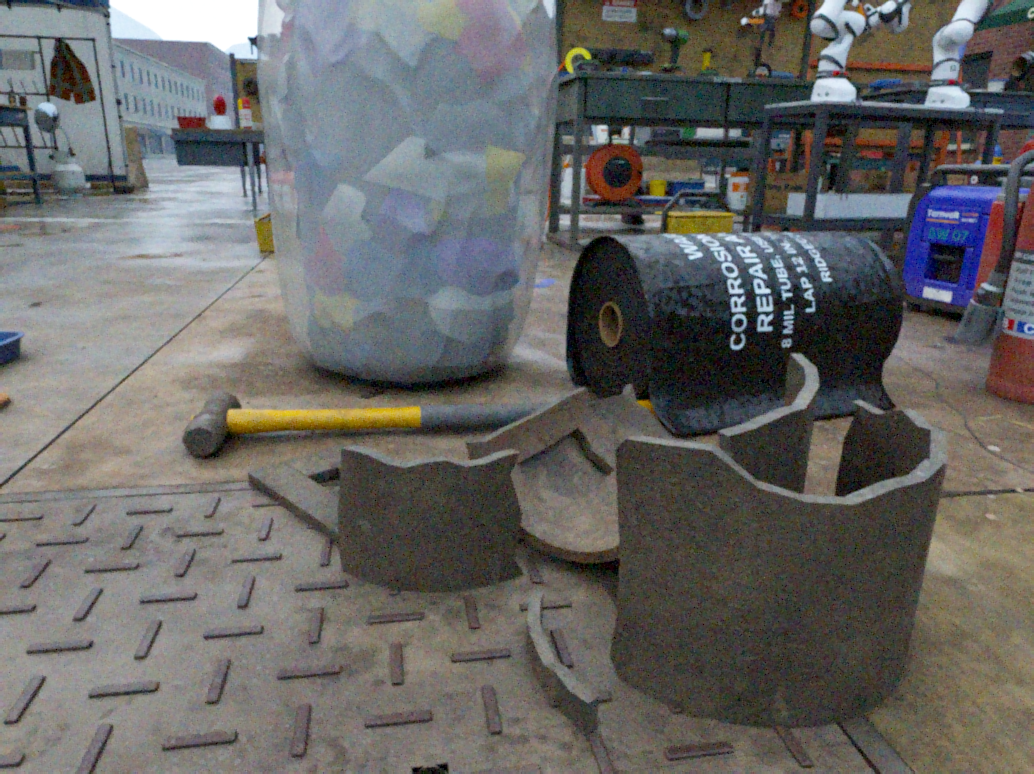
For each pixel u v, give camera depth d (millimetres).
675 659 609
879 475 746
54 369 1554
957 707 627
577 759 566
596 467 1026
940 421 1338
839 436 1254
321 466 1048
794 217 3361
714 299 1246
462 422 1223
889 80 4211
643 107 3665
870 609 580
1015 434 1279
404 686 640
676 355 1231
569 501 940
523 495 882
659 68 4188
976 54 12035
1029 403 1446
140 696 623
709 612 583
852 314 1352
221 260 3220
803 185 4143
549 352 1770
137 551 850
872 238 4799
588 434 1033
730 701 598
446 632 715
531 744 579
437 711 612
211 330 1928
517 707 618
